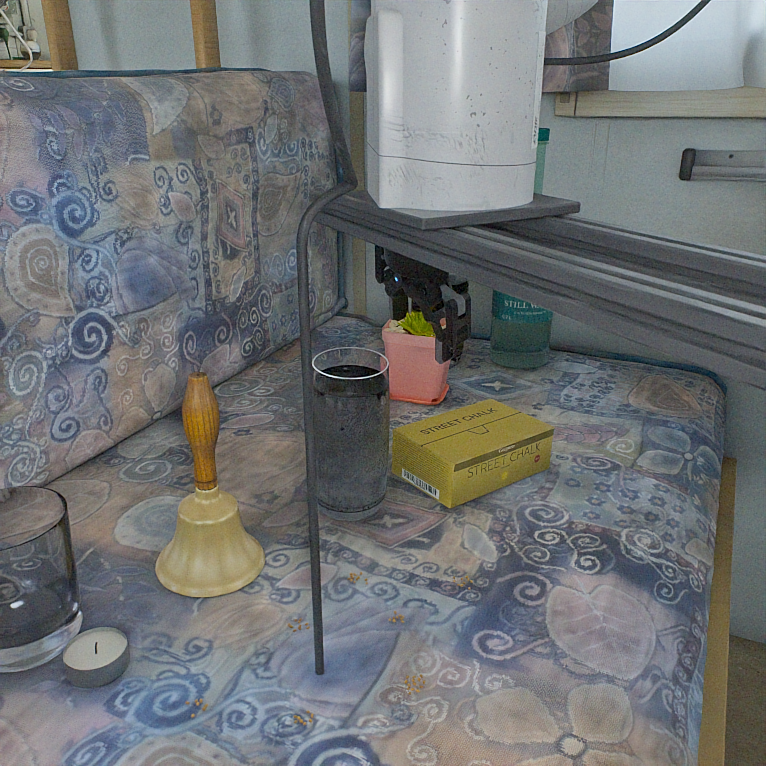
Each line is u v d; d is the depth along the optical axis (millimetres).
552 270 316
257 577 588
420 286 797
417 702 480
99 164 699
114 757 437
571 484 714
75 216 684
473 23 371
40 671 495
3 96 615
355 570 602
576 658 516
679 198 993
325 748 446
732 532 896
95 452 756
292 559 611
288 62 1150
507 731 459
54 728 455
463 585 587
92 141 689
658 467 765
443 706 477
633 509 679
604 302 298
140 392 795
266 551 618
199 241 845
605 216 1038
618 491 705
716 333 252
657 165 991
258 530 643
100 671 479
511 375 976
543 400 908
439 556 619
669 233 1013
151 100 757
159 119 763
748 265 314
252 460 747
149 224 767
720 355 252
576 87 915
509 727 462
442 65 379
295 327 1080
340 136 367
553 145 1034
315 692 486
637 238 363
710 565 653
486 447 678
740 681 1084
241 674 498
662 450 794
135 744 445
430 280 781
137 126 737
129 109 726
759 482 1076
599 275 298
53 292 678
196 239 839
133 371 780
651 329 276
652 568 606
